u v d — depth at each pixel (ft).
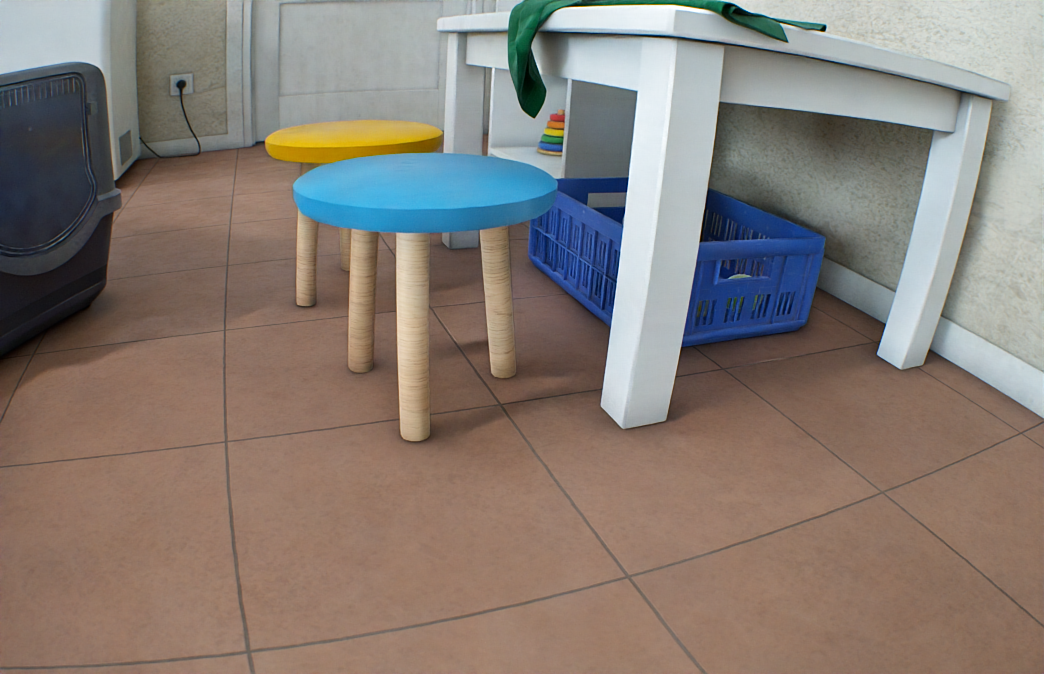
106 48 4.896
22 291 2.503
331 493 2.007
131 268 3.723
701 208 2.080
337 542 1.807
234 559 1.690
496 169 2.274
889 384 2.845
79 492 1.842
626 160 4.864
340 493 2.011
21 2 4.243
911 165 3.147
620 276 2.286
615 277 3.115
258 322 3.101
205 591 1.561
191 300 3.307
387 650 1.465
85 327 2.943
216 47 6.972
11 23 4.303
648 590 1.706
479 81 3.714
